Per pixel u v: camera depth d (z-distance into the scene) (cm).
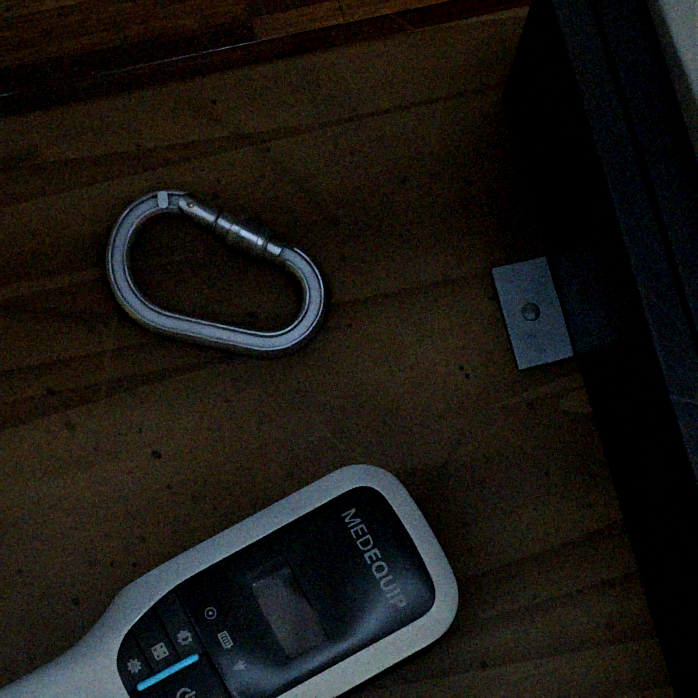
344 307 68.0
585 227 62.2
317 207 69.0
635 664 65.2
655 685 65.0
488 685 64.7
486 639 65.1
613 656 65.2
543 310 68.1
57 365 66.9
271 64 70.4
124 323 67.4
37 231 68.2
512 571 65.8
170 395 66.8
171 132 69.5
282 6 174.5
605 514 66.5
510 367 67.7
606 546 66.2
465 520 66.2
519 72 66.4
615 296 60.3
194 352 67.3
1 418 66.3
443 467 66.7
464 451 66.8
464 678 64.7
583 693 64.8
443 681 64.7
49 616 64.6
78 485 65.8
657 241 58.1
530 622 65.4
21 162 68.9
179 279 68.0
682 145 59.0
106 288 67.8
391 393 67.3
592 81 59.4
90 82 171.6
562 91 61.1
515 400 67.4
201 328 66.8
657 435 59.1
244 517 65.8
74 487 65.8
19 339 67.1
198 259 68.2
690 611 60.1
